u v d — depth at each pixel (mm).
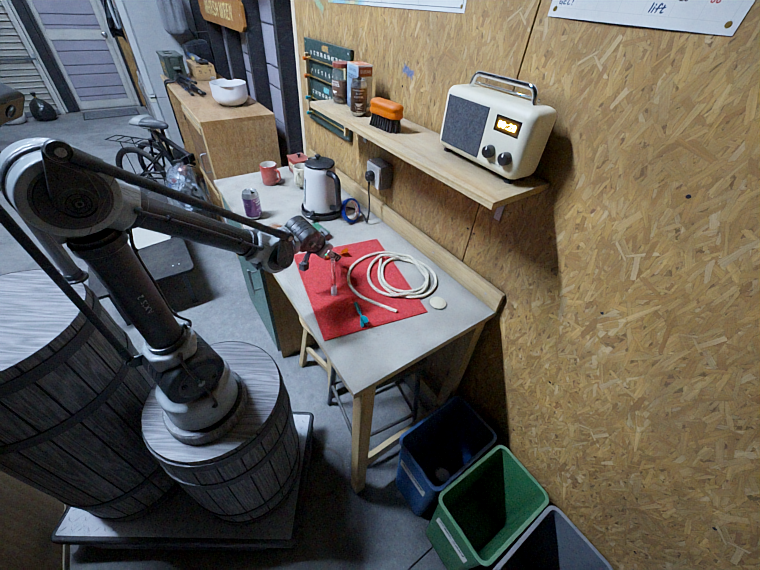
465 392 1321
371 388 813
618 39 566
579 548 975
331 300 1002
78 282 813
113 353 841
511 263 916
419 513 1291
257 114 2034
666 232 600
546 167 744
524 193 706
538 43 673
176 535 1117
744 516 647
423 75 955
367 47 1119
